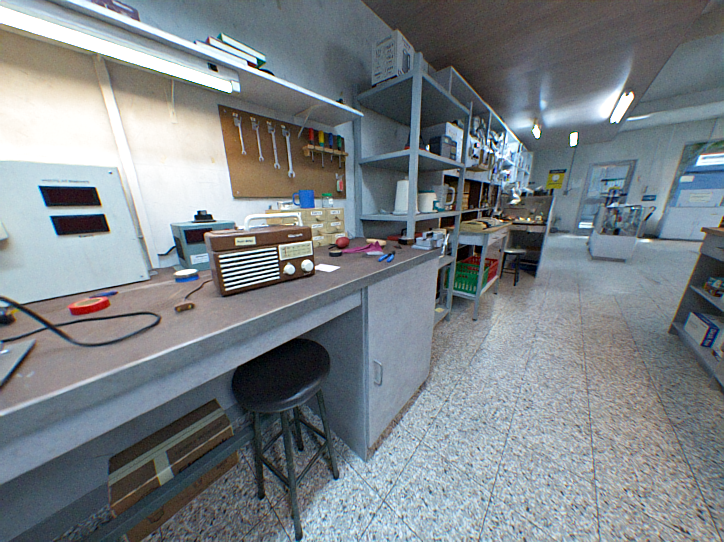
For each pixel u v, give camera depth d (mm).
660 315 2129
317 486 897
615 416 1154
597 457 973
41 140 622
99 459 824
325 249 1121
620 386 1338
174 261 889
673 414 1155
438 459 982
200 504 849
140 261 678
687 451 985
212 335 399
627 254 3832
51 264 558
